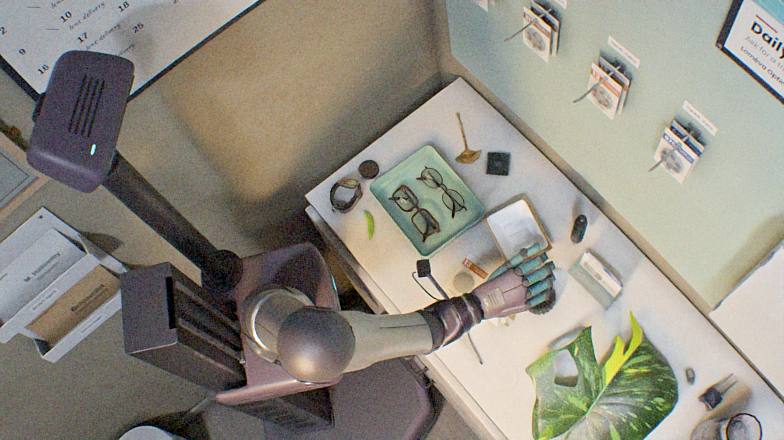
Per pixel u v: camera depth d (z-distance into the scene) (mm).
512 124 1509
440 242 1413
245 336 1231
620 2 846
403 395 1938
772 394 1186
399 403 1931
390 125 1717
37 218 1119
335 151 1637
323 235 1569
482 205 1404
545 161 1455
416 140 1520
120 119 800
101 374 1657
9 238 1102
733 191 897
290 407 1568
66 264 1238
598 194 1361
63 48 904
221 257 1288
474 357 1313
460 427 2120
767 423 1167
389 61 1506
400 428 1901
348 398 1957
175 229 1104
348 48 1376
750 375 1209
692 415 1200
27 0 806
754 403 1187
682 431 1192
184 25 1032
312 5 1212
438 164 1483
